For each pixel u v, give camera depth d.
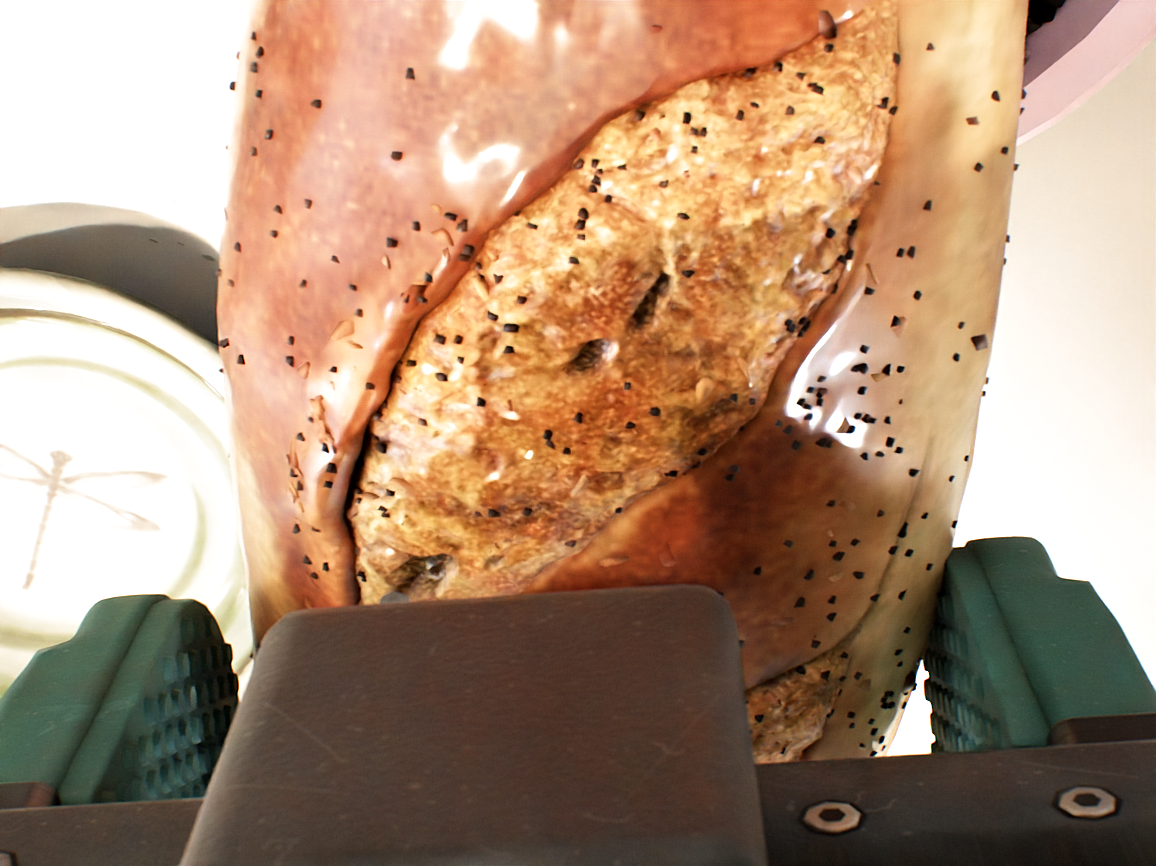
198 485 0.326
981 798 0.141
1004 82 0.167
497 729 0.116
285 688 0.123
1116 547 0.326
